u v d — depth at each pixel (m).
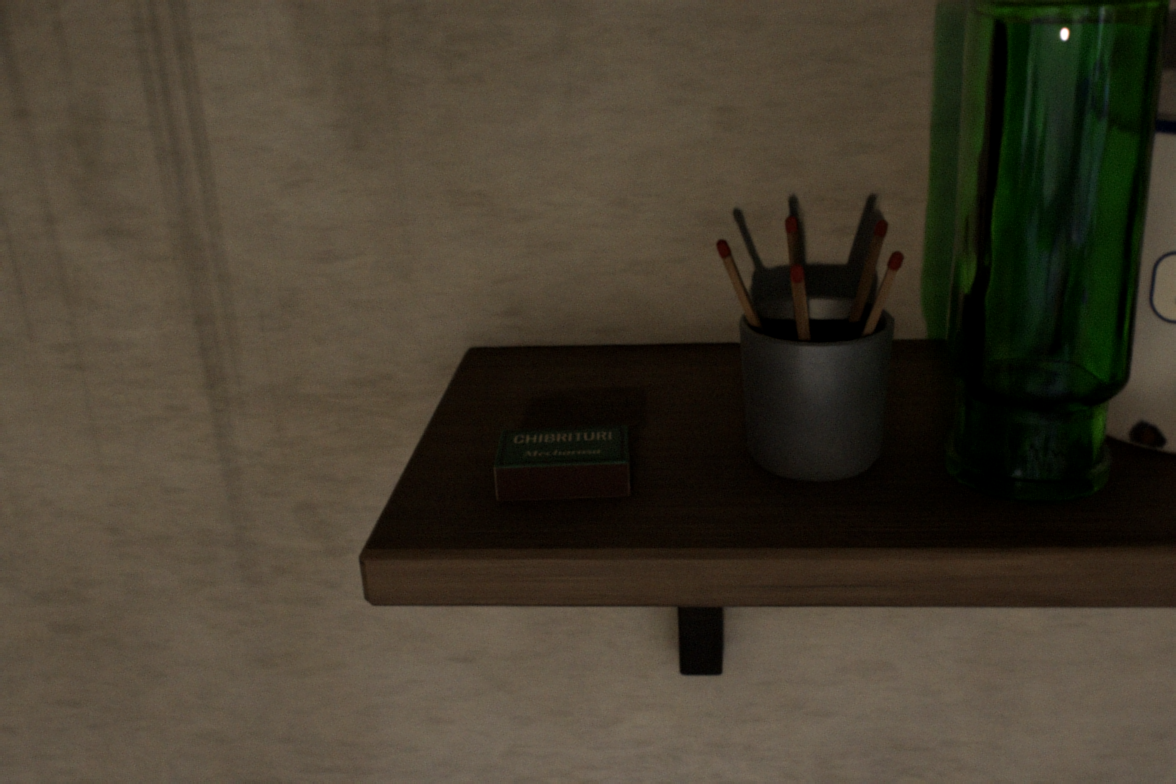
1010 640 0.693
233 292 0.655
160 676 0.752
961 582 0.435
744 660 0.712
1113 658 0.692
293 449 0.686
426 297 0.646
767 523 0.457
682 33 0.586
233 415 0.682
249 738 0.764
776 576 0.441
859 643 0.702
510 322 0.648
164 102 0.620
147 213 0.642
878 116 0.593
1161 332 0.475
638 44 0.589
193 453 0.693
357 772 0.767
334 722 0.754
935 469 0.492
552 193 0.620
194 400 0.680
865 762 0.732
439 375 0.662
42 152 0.635
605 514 0.470
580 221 0.624
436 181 0.623
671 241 0.624
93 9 0.605
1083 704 0.704
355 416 0.676
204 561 0.719
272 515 0.703
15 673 0.761
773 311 0.510
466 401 0.583
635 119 0.603
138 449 0.695
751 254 0.623
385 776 0.766
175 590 0.728
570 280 0.636
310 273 0.647
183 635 0.739
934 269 0.618
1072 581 0.431
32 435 0.697
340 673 0.740
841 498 0.473
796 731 0.728
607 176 0.614
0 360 0.681
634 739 0.739
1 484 0.711
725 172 0.609
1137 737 0.709
